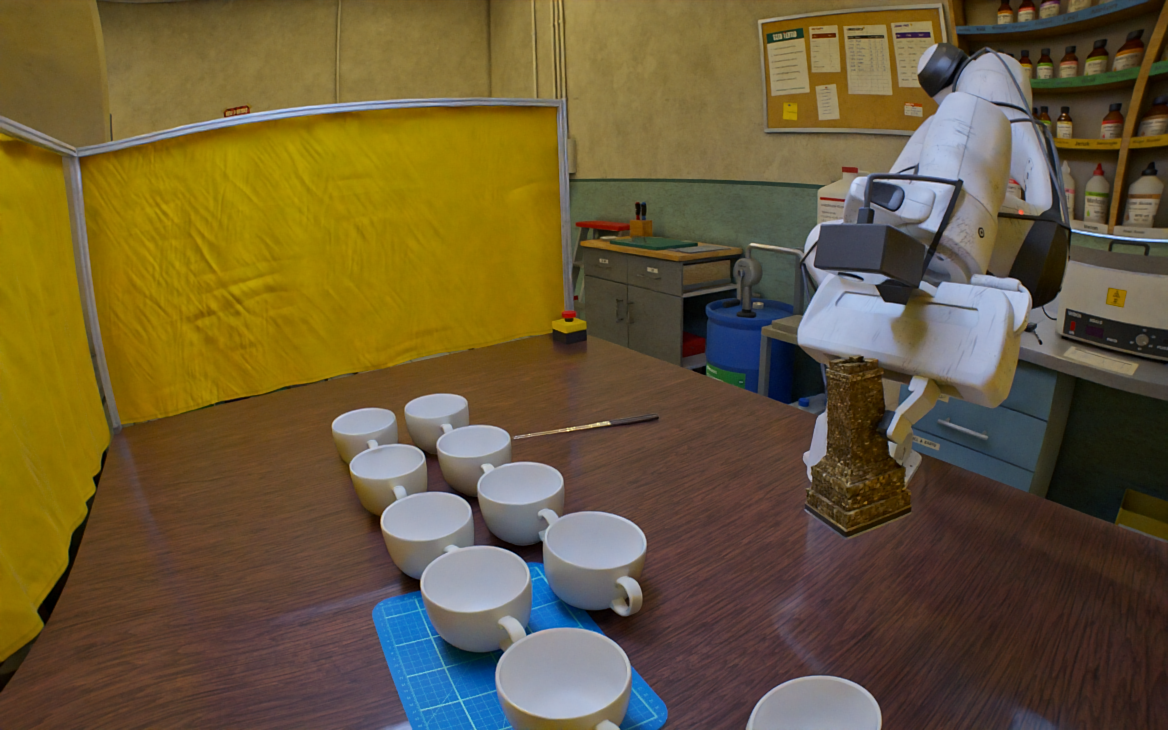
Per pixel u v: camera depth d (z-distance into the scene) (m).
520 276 1.644
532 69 3.940
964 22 1.462
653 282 2.710
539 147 1.578
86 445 0.835
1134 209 1.119
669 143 2.983
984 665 0.429
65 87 1.330
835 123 2.120
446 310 1.543
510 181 1.556
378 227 1.384
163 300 1.109
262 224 1.224
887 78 1.850
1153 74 1.027
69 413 0.746
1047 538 0.598
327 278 1.347
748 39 2.374
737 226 2.724
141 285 1.061
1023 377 1.191
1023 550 0.591
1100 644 0.417
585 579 0.568
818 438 0.862
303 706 0.451
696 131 2.802
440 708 0.472
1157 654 0.403
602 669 0.479
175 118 3.204
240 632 0.541
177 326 1.144
